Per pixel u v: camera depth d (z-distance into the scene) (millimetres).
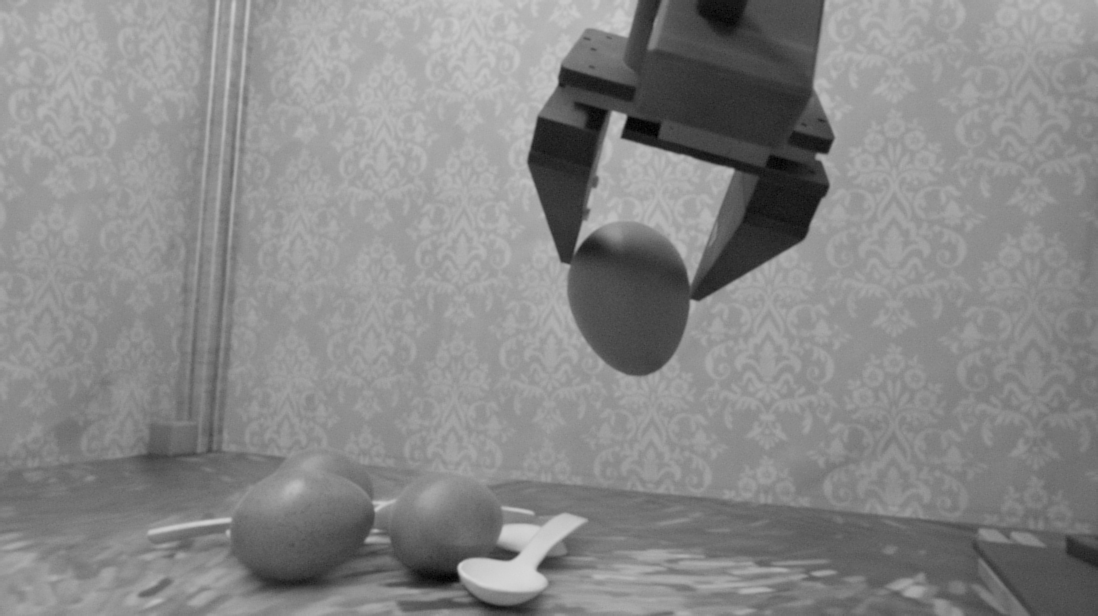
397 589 415
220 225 948
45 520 541
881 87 734
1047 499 657
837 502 713
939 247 704
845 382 720
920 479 691
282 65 980
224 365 957
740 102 196
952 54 716
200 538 508
